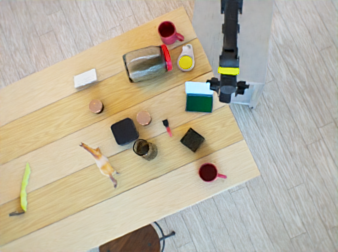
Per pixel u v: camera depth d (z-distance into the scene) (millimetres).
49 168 2065
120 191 2015
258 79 2103
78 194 2033
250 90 2615
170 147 2020
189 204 1973
